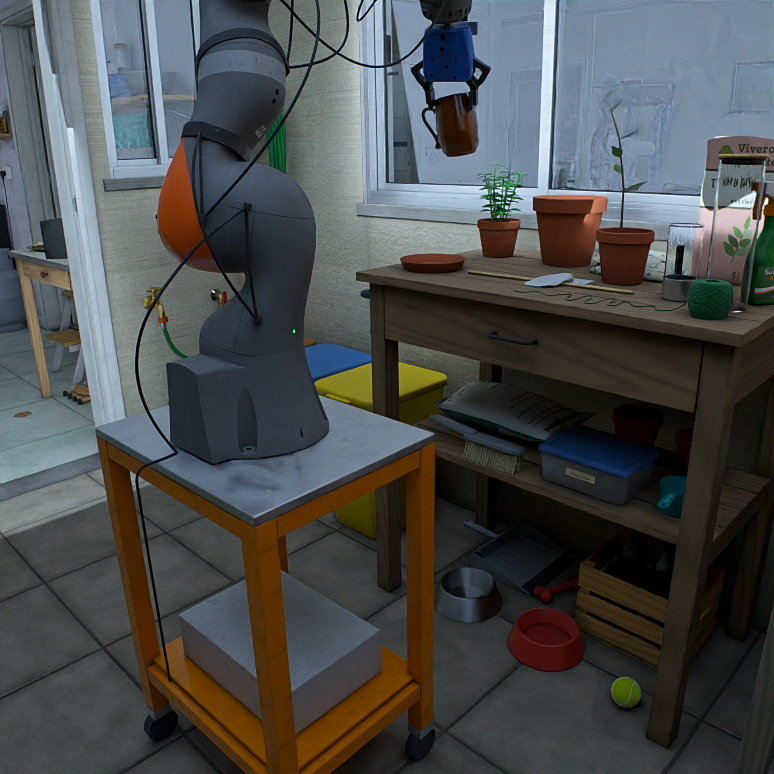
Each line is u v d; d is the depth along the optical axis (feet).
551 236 5.448
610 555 5.968
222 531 7.442
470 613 5.924
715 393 3.787
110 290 8.581
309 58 7.822
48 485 8.540
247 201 3.273
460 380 7.421
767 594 5.597
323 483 3.296
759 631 5.707
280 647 3.298
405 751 4.541
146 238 8.771
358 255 8.063
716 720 4.809
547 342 4.486
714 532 4.403
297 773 3.598
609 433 5.968
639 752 4.576
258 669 3.350
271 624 3.220
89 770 4.497
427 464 3.859
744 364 3.981
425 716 4.441
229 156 3.422
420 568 4.040
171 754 4.637
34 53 14.505
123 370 8.937
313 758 3.770
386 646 5.671
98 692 5.189
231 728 3.955
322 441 3.768
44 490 8.392
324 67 7.690
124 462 3.851
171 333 9.323
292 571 6.716
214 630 4.292
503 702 5.055
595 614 5.607
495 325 4.749
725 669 5.289
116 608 6.179
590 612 5.738
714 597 5.419
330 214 8.223
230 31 3.320
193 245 3.364
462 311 4.924
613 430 6.263
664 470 5.268
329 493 3.333
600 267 4.897
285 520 3.154
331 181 8.069
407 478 3.921
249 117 3.389
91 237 8.228
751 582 5.408
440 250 7.175
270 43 3.389
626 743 4.653
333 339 8.762
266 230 3.316
